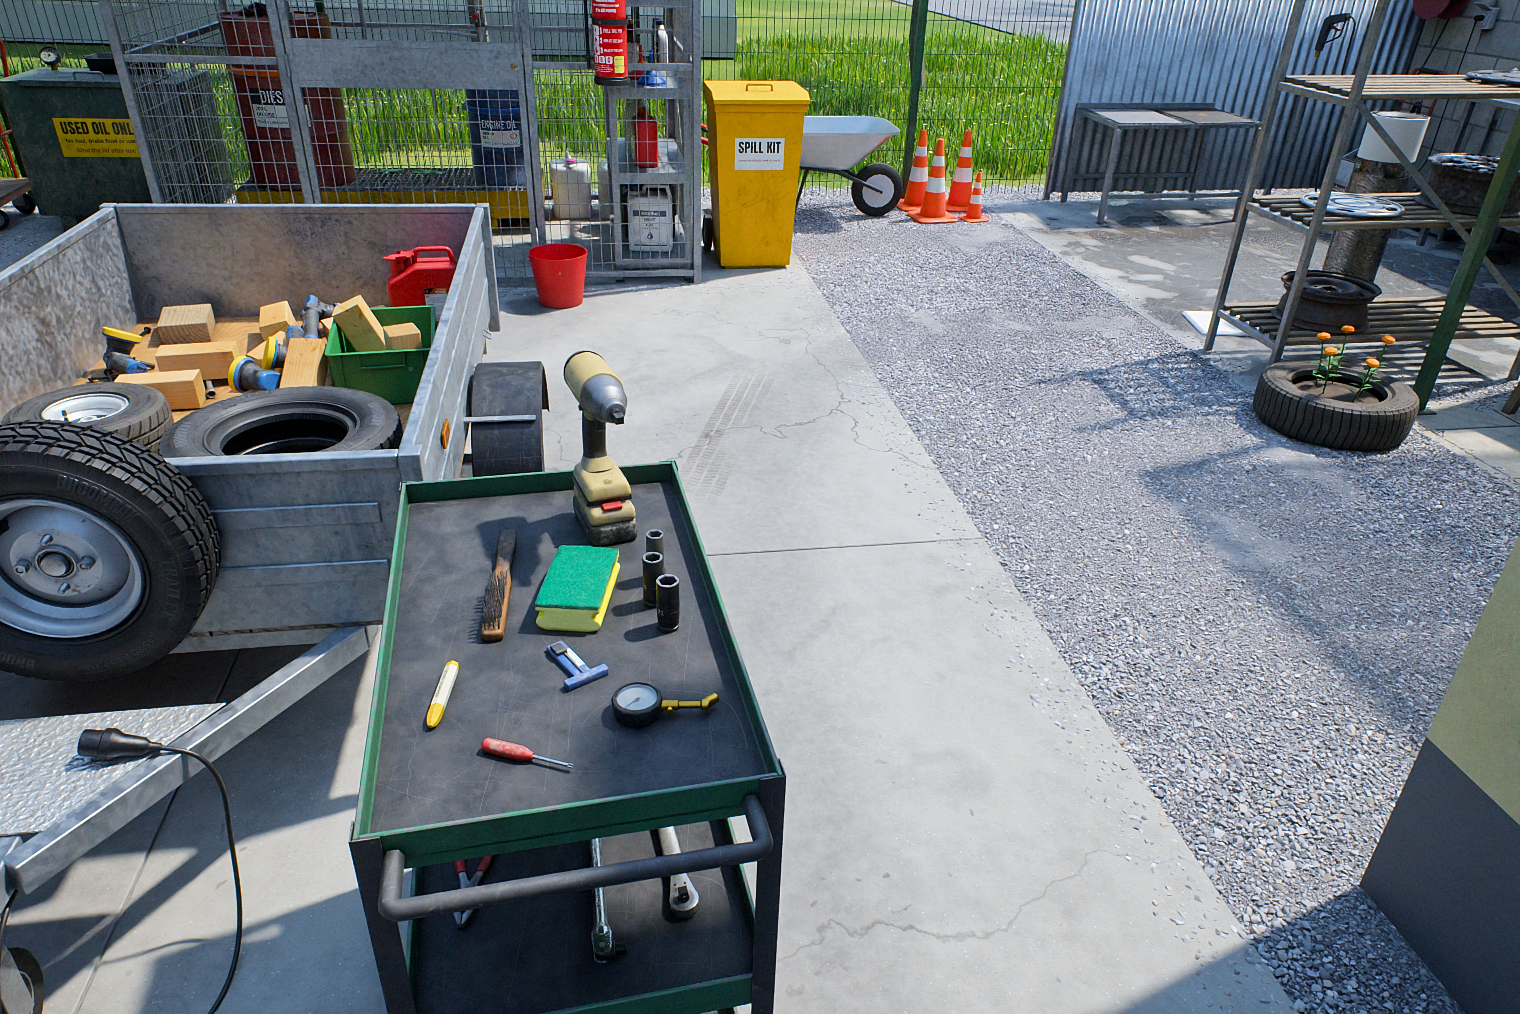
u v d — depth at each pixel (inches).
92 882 81.22
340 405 93.38
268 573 79.71
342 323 123.96
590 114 361.21
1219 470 147.88
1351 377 164.57
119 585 74.76
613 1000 50.41
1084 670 107.75
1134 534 131.71
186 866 82.70
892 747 96.51
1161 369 181.54
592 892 56.76
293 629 82.79
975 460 148.65
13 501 68.36
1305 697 104.70
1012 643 110.98
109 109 222.48
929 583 120.58
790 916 79.95
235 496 76.52
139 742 69.51
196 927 77.88
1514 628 68.83
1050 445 153.68
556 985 52.56
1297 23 162.98
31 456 66.77
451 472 100.64
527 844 43.89
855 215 269.97
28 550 71.38
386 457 76.30
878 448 151.05
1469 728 72.84
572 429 153.74
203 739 72.02
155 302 141.57
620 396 58.82
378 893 43.16
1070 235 257.48
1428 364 164.15
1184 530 133.23
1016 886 83.07
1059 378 176.64
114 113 222.98
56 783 67.78
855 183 263.69
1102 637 112.60
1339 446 153.80
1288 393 156.40
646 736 49.16
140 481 69.51
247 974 74.60
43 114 221.12
